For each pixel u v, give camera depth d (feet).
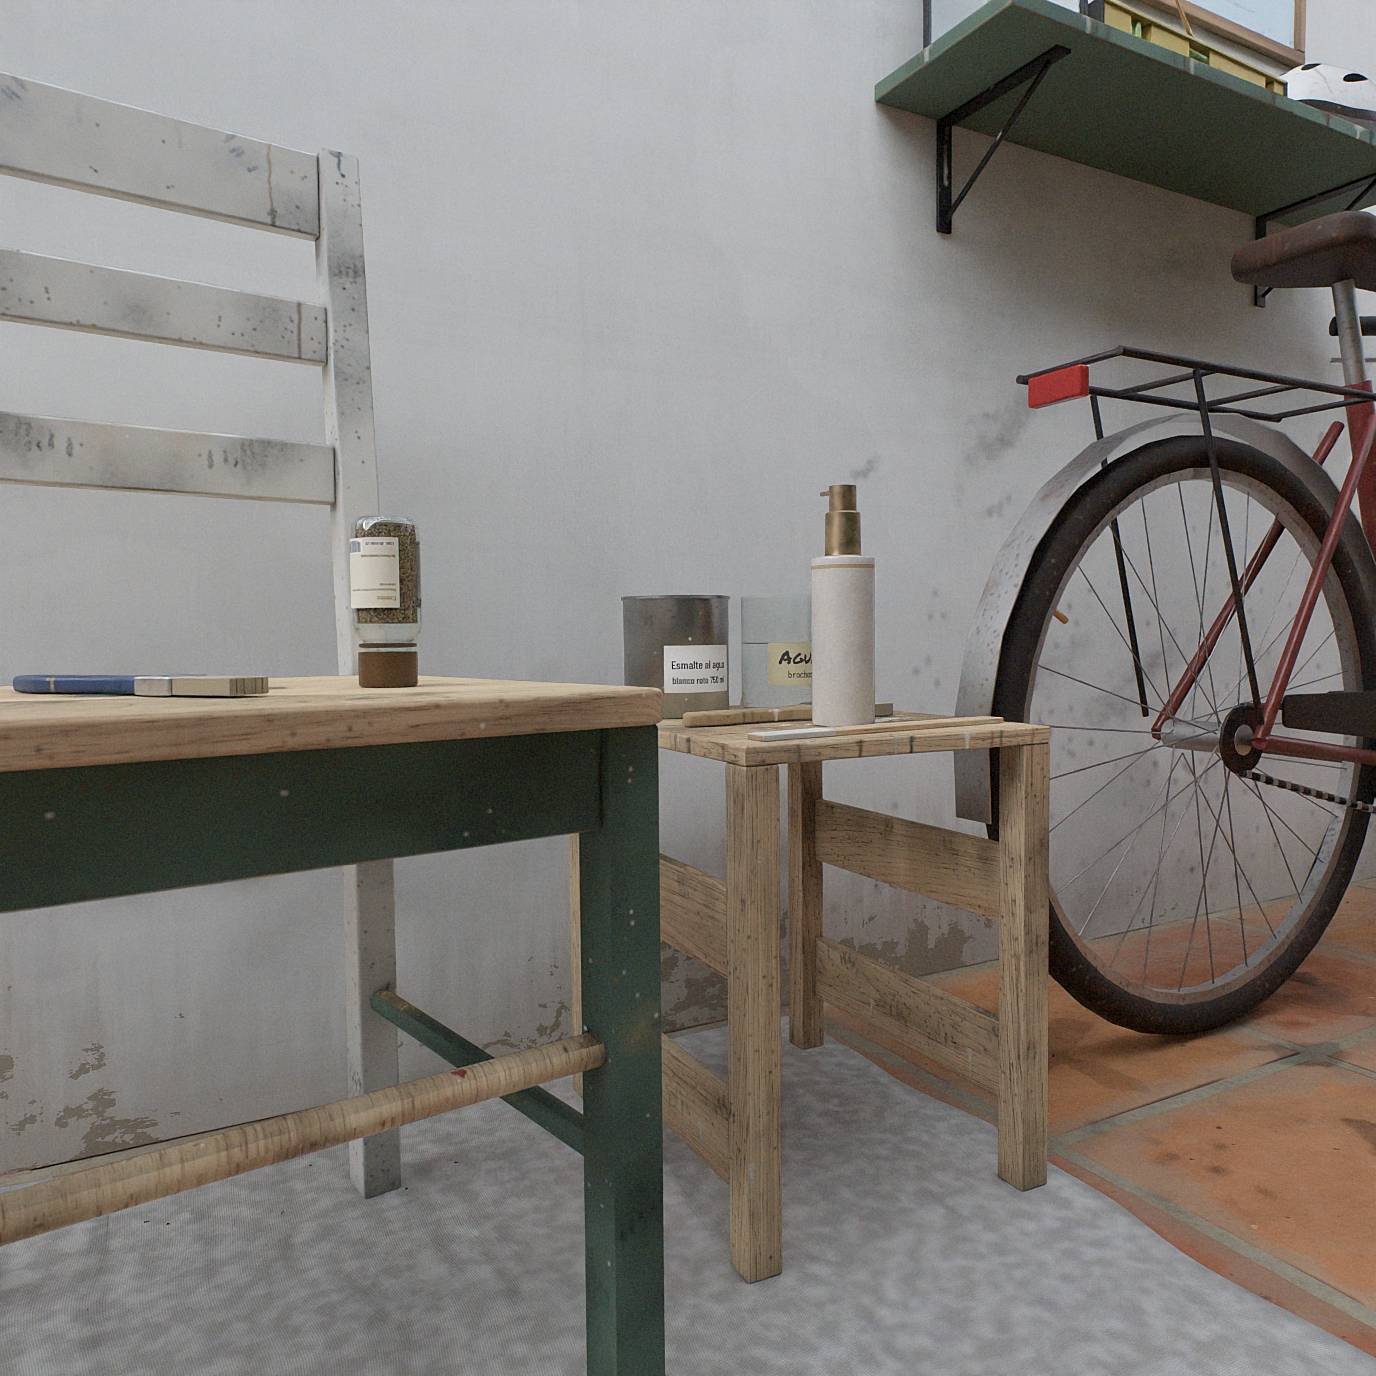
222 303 2.728
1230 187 5.350
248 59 3.276
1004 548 3.553
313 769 1.612
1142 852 5.483
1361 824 4.452
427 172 3.558
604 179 3.873
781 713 3.088
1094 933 5.325
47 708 1.546
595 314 3.875
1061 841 5.183
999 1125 2.975
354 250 2.931
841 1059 3.824
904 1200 2.874
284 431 3.367
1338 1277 2.520
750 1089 2.486
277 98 3.321
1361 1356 2.237
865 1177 2.997
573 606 3.875
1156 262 5.370
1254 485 4.064
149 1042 3.241
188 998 3.290
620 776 1.926
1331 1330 2.331
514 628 3.767
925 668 4.714
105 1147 3.192
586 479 3.882
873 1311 2.405
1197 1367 2.209
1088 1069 3.732
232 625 3.313
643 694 1.901
